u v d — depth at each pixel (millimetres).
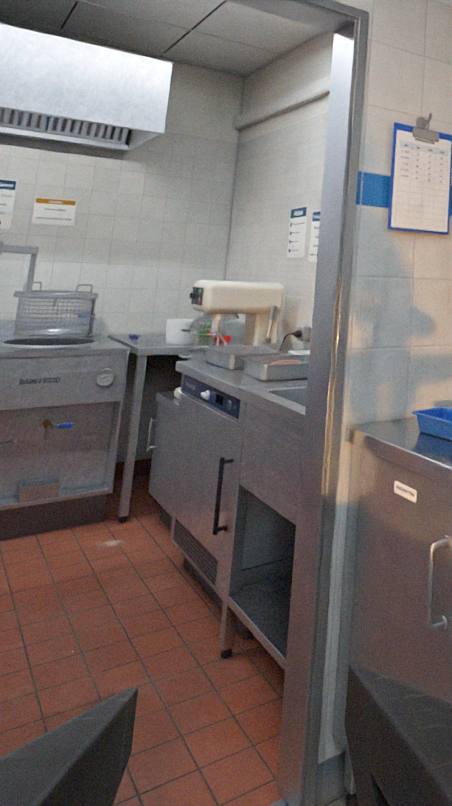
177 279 4305
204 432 2629
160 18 3701
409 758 81
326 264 1830
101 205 4064
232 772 1696
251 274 4151
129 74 3446
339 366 1742
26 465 3174
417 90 2025
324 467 1693
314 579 1648
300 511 1751
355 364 1786
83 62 3312
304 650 1638
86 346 3391
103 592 2594
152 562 2875
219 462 2343
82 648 2212
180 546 2720
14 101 3105
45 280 3833
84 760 83
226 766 1716
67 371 3228
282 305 3503
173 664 2145
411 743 82
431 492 1464
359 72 1881
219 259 4494
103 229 4057
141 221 4202
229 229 4561
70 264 3923
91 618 2401
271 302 3455
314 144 3705
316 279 1864
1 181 3745
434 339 1966
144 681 2051
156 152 4305
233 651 2233
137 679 2060
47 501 3120
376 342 1836
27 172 3833
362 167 1868
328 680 1643
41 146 3892
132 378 4072
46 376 3171
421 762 78
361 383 1792
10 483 3126
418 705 94
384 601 1541
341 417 1743
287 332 3639
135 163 4215
